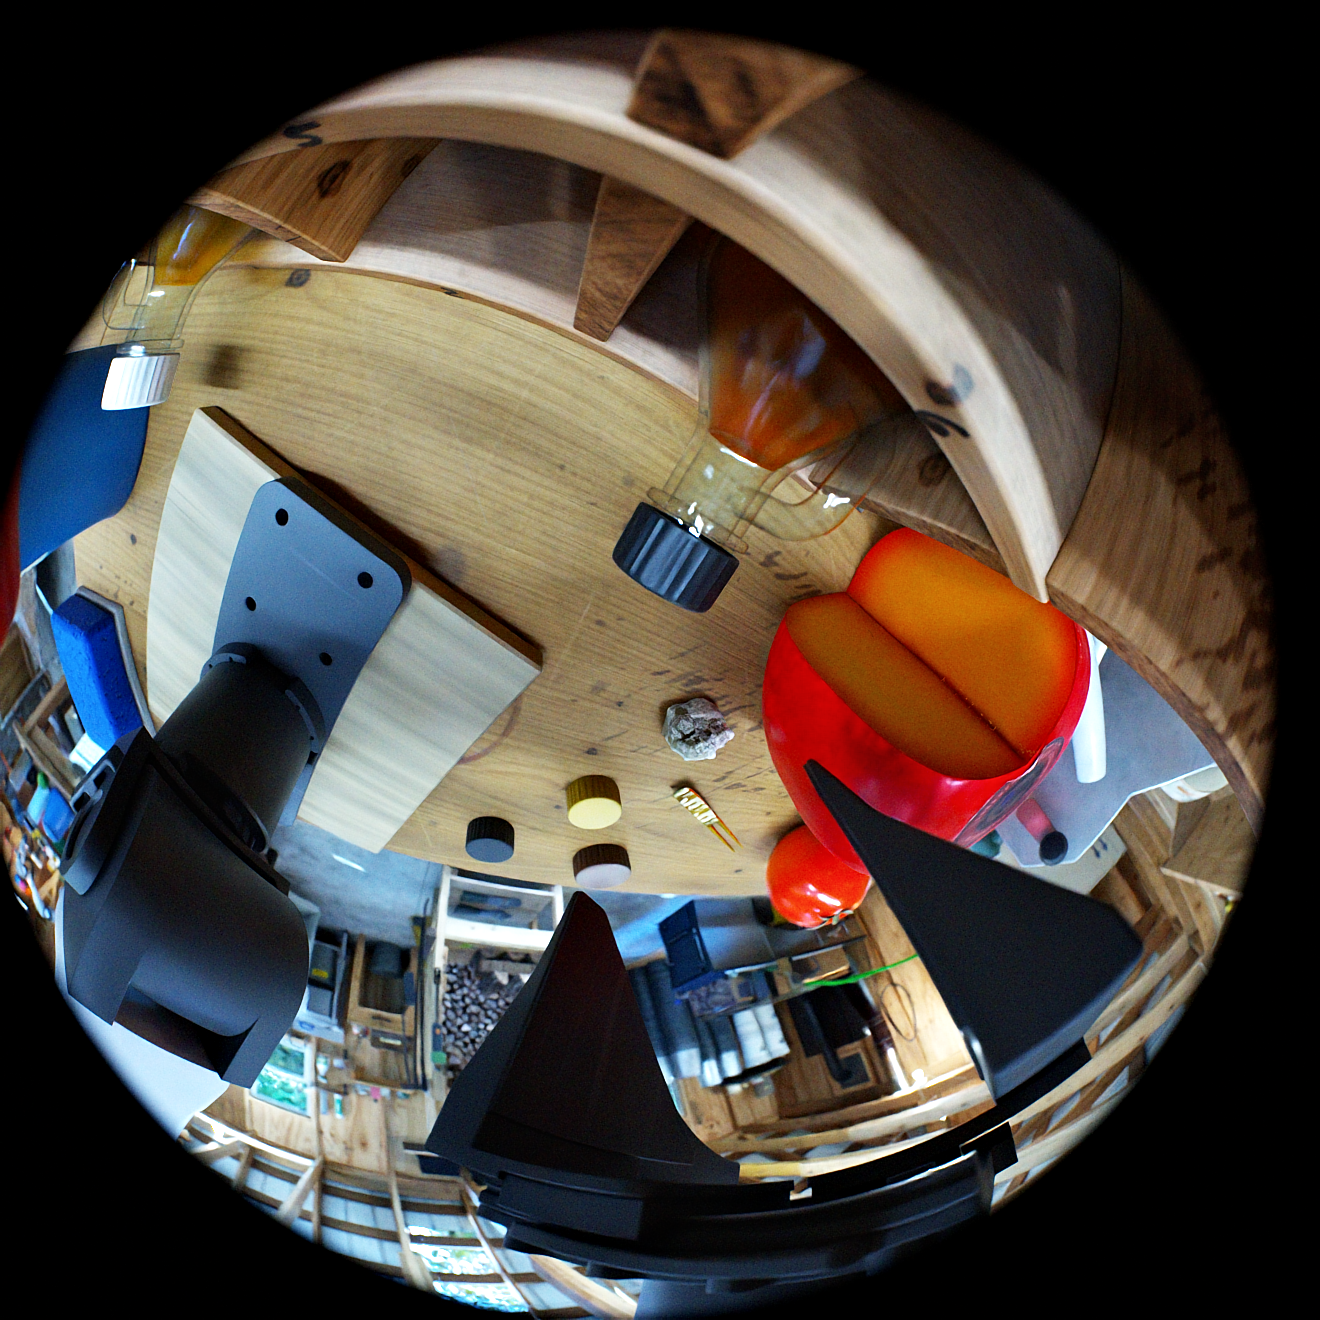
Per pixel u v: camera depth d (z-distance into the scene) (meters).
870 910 3.333
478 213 0.057
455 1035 2.060
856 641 0.138
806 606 0.162
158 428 0.059
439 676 0.148
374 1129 1.174
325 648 0.120
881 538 0.162
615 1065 0.066
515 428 0.115
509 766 0.202
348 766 0.166
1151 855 0.573
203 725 0.078
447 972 2.416
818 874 0.237
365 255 0.055
